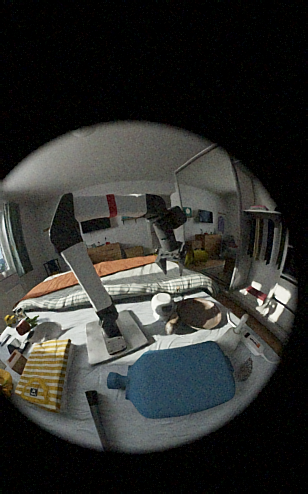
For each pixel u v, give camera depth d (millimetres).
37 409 105
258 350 148
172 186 2071
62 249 202
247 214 635
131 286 529
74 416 124
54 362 251
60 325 440
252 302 815
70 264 228
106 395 192
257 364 126
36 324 465
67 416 118
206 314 386
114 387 190
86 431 90
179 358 223
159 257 357
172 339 335
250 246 747
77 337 398
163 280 593
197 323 360
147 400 147
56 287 804
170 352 248
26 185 750
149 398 150
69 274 1112
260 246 647
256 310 695
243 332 231
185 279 550
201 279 537
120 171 1422
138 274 767
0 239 866
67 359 279
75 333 420
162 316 422
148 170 1453
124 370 262
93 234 2403
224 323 319
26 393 121
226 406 86
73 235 190
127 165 1232
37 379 177
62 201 149
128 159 1043
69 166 865
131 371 226
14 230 1025
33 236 1778
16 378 172
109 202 199
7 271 1029
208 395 117
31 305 580
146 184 1993
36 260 1916
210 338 290
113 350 311
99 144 580
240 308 913
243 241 798
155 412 121
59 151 464
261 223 504
